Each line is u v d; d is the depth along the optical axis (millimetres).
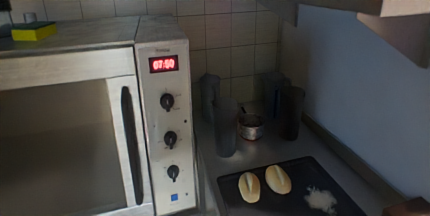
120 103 611
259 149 1068
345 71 960
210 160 1012
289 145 1089
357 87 909
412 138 726
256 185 819
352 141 959
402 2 478
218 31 1309
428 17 637
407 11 489
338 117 1022
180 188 810
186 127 744
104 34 741
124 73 637
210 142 1122
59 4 1074
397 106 762
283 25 1385
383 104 810
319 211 777
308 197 826
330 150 1051
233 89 1445
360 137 918
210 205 1691
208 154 1046
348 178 905
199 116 1335
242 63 1408
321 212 773
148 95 679
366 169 885
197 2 1232
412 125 722
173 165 768
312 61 1158
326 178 901
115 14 1148
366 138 891
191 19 1251
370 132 871
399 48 644
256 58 1422
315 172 930
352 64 922
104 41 656
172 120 724
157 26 842
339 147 1012
